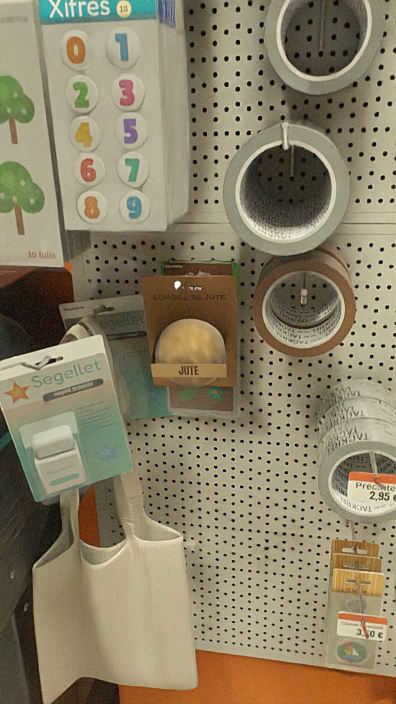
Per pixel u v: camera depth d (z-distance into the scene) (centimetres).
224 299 65.6
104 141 49.9
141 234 73.1
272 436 80.5
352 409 66.2
